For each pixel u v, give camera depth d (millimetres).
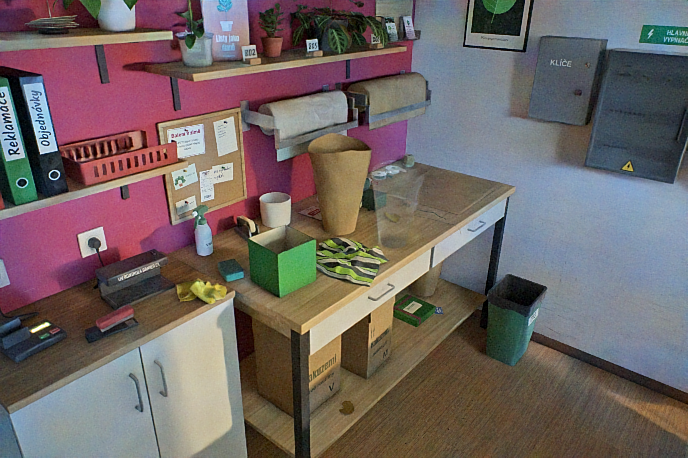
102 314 1555
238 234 2101
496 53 2542
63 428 1358
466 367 2719
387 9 2545
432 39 2733
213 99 1917
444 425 2358
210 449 1839
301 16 2058
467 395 2533
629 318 2546
